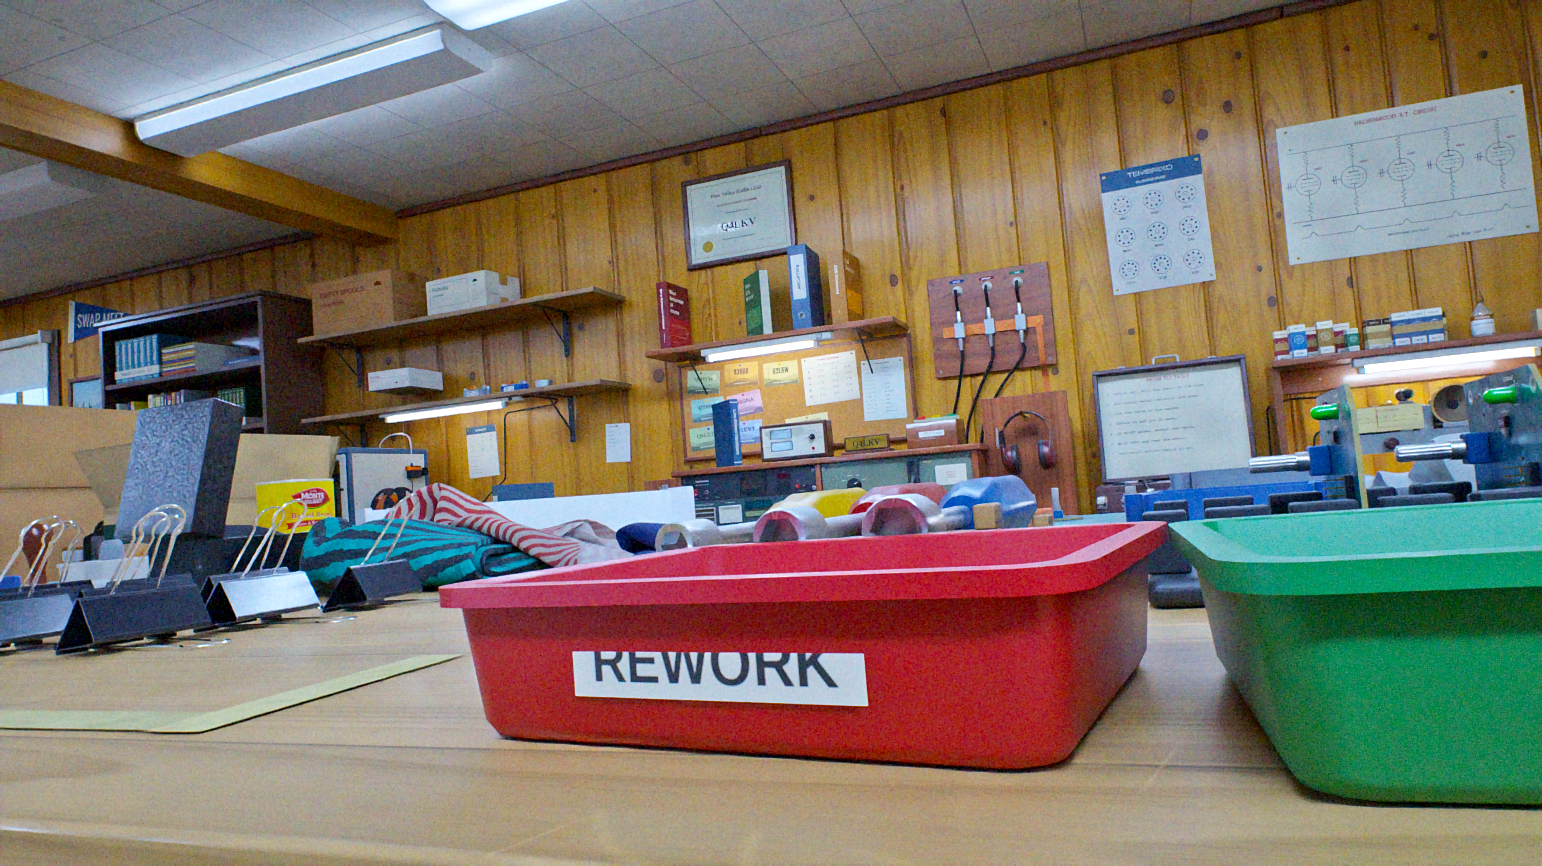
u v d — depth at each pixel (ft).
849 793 0.471
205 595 1.851
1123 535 0.617
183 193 11.193
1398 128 9.220
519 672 0.622
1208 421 9.631
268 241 14.491
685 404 11.901
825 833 0.419
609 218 12.440
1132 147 10.110
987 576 0.459
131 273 15.576
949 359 10.700
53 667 1.255
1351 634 0.389
